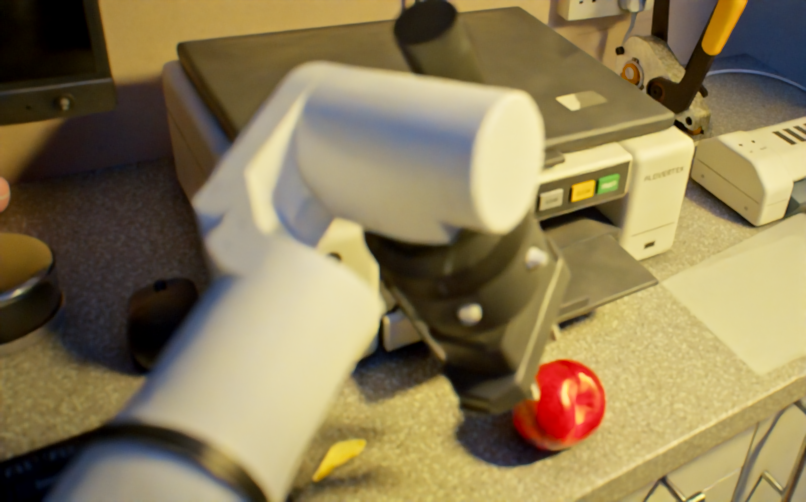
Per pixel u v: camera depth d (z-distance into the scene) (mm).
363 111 369
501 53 903
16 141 841
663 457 694
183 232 830
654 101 859
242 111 714
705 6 1370
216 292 321
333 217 415
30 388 643
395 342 716
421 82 379
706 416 727
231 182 353
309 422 319
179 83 786
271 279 319
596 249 811
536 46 934
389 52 861
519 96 373
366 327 344
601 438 688
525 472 647
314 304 321
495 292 442
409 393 697
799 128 1075
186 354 303
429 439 660
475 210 355
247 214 340
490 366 499
